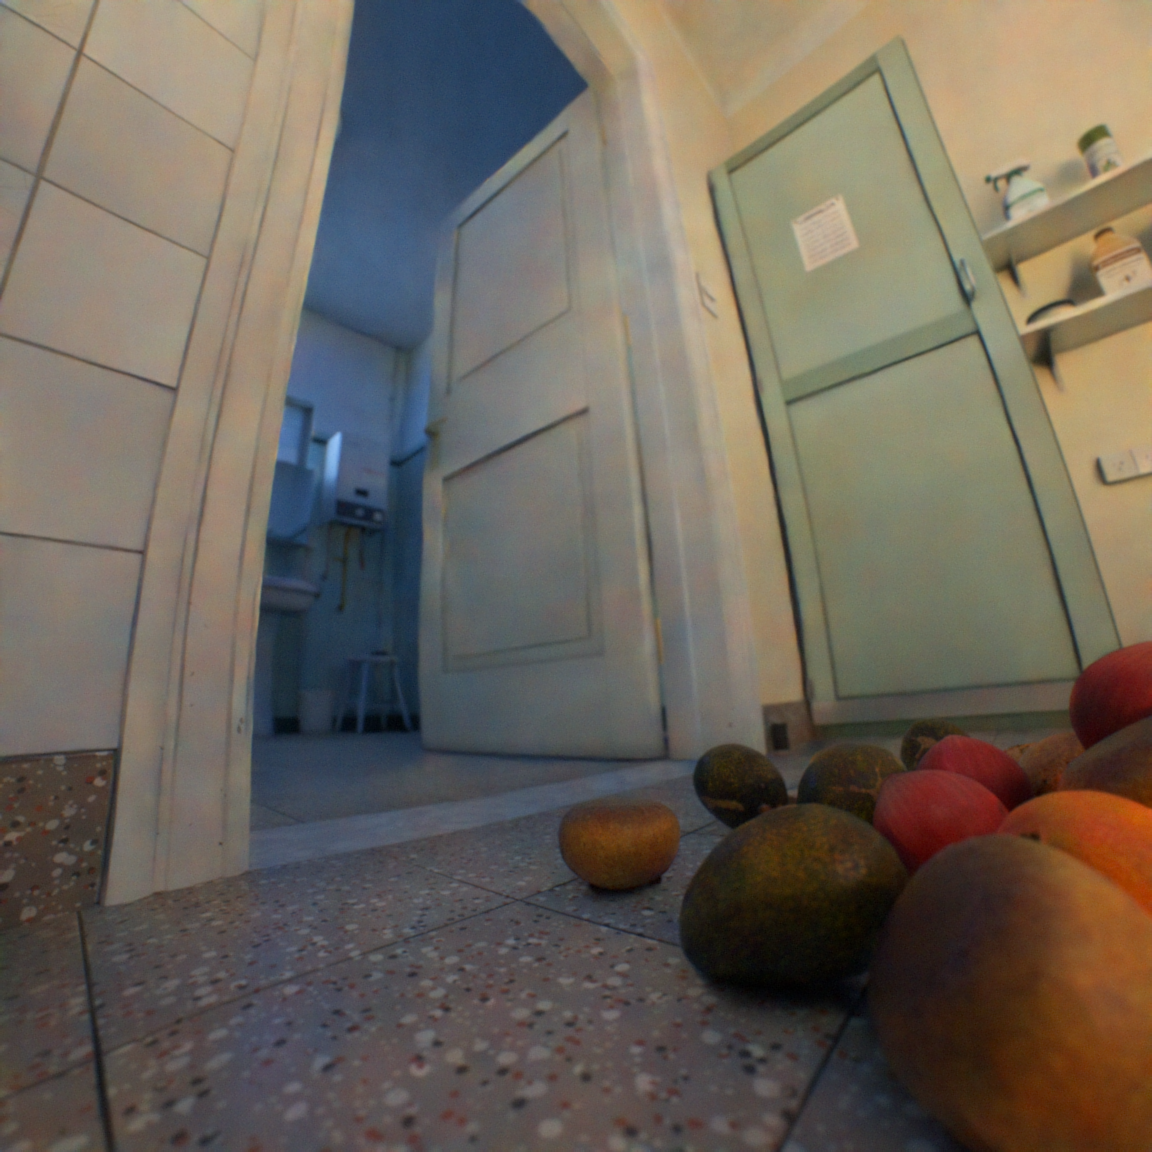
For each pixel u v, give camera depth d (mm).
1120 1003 96
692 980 203
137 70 418
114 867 300
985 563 1008
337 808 625
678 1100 137
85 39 395
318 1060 159
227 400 416
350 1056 161
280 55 512
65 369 343
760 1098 136
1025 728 935
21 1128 137
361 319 3570
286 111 507
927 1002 115
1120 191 1166
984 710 963
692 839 432
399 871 371
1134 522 1149
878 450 1188
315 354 3410
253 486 425
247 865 366
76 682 317
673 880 332
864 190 1278
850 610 1186
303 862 390
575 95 2184
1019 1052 98
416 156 2420
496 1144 126
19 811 278
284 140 498
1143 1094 90
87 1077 156
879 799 277
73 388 345
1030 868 121
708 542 1064
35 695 300
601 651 1159
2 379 317
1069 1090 93
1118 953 101
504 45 1977
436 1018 183
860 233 1273
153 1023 181
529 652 1299
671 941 242
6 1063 164
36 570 313
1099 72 1312
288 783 846
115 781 314
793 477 1317
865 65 1311
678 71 1795
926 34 1643
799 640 1290
